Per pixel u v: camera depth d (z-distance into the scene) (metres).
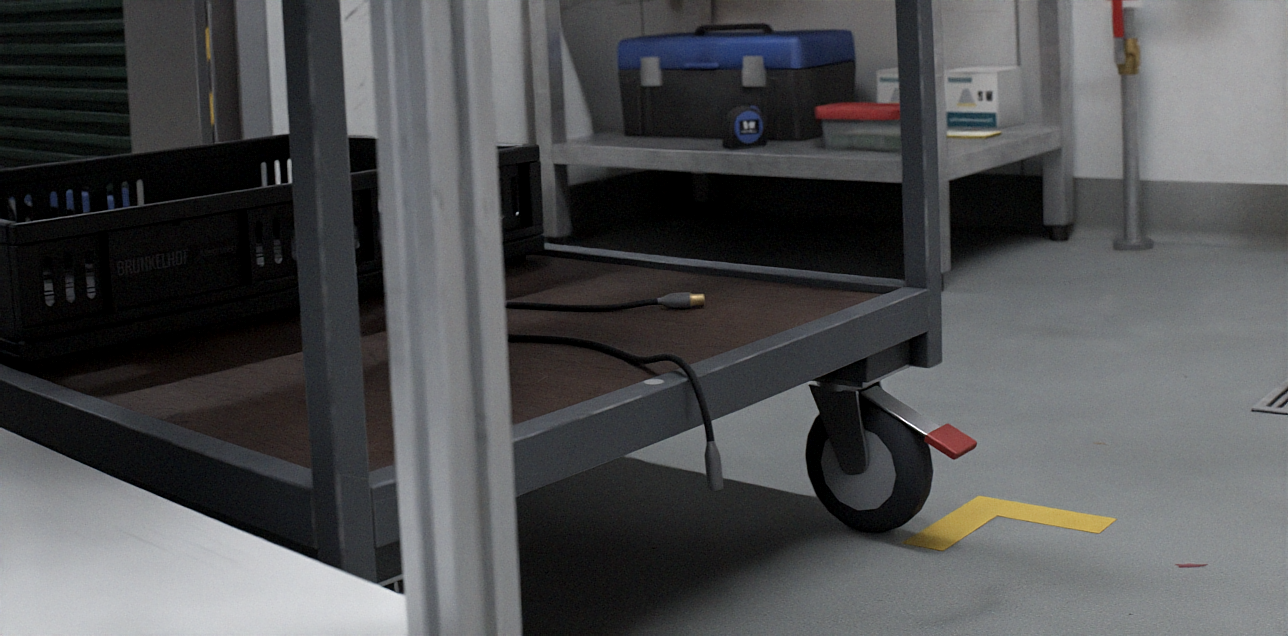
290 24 0.858
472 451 0.604
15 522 0.786
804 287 1.381
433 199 0.594
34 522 0.786
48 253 1.226
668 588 1.220
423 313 0.602
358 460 0.860
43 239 1.213
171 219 1.297
